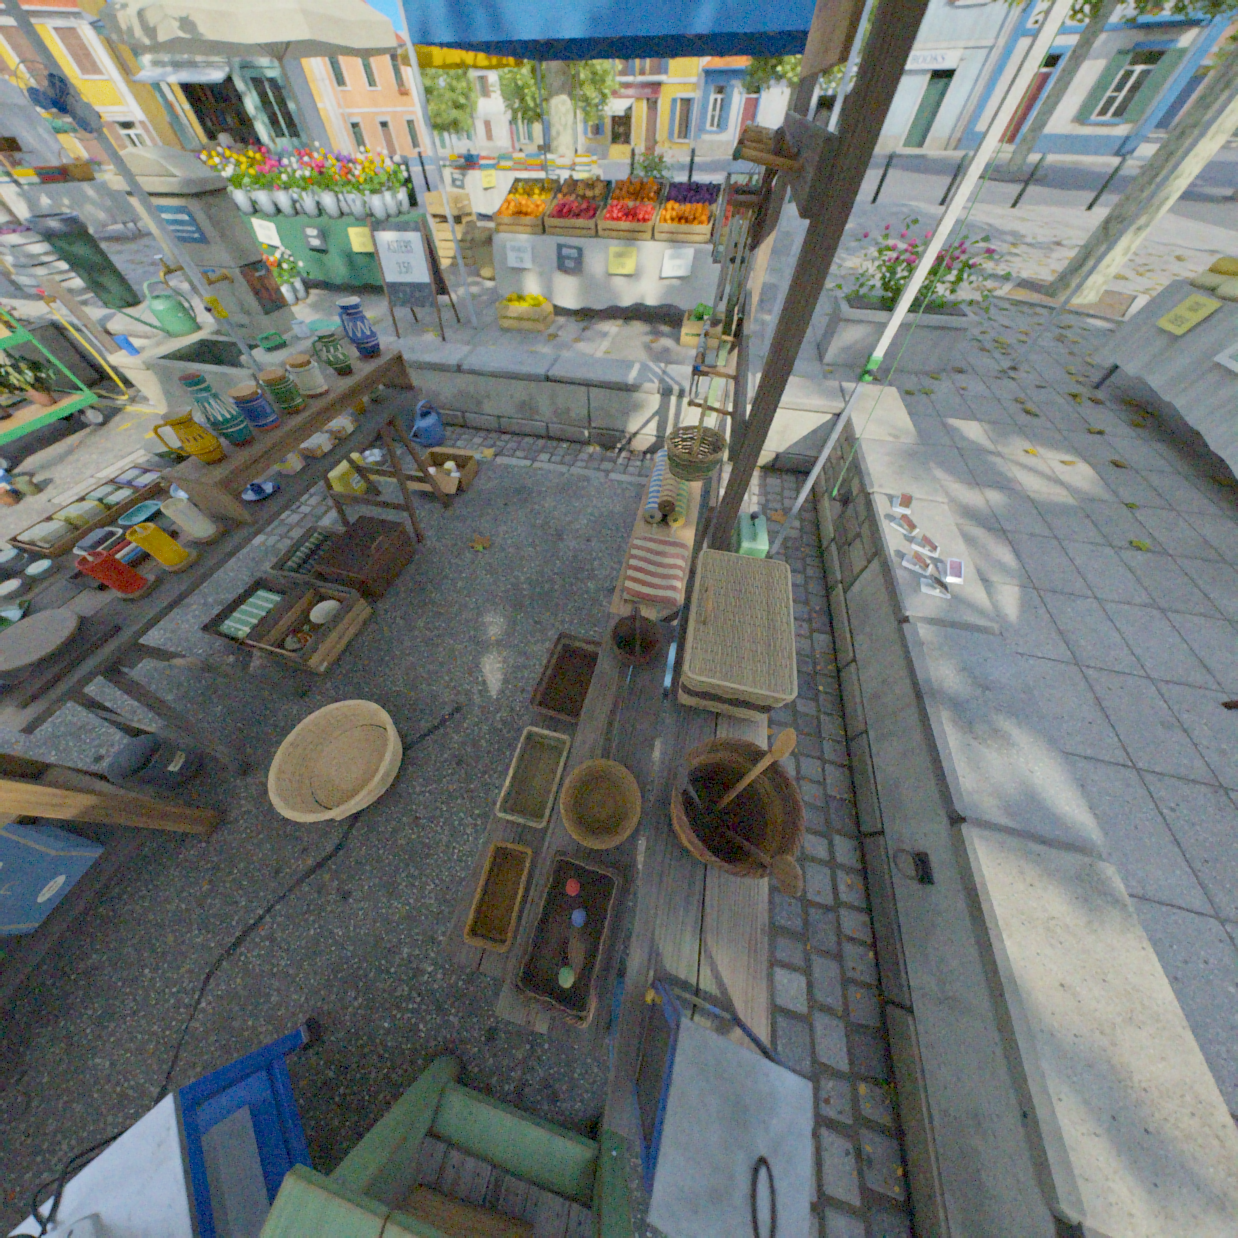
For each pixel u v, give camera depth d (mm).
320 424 1505
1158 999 806
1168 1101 724
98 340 3218
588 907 880
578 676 1516
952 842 1036
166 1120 725
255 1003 1157
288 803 1385
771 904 1299
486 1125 907
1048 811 1017
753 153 651
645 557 1774
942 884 1036
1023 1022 791
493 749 1604
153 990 1175
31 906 1063
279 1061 959
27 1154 993
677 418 2684
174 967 1205
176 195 2125
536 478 2742
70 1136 1010
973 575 1520
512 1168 870
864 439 2120
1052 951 852
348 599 1844
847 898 1305
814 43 896
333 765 1552
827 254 596
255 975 1194
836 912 1286
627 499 2595
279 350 2345
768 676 756
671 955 643
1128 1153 689
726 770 767
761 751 653
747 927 664
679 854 728
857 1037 1112
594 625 1978
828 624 1977
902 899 1161
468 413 3068
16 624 1001
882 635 1530
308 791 1496
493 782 1527
